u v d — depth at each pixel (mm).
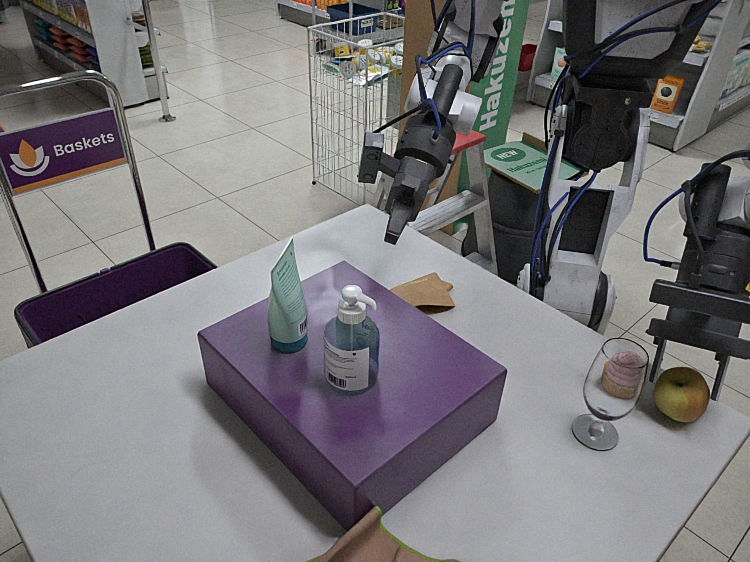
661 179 3143
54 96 3854
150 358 887
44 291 1438
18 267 2367
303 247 1135
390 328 804
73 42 3750
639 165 1137
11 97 3818
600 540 676
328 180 3032
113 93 1336
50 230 2588
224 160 3182
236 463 744
